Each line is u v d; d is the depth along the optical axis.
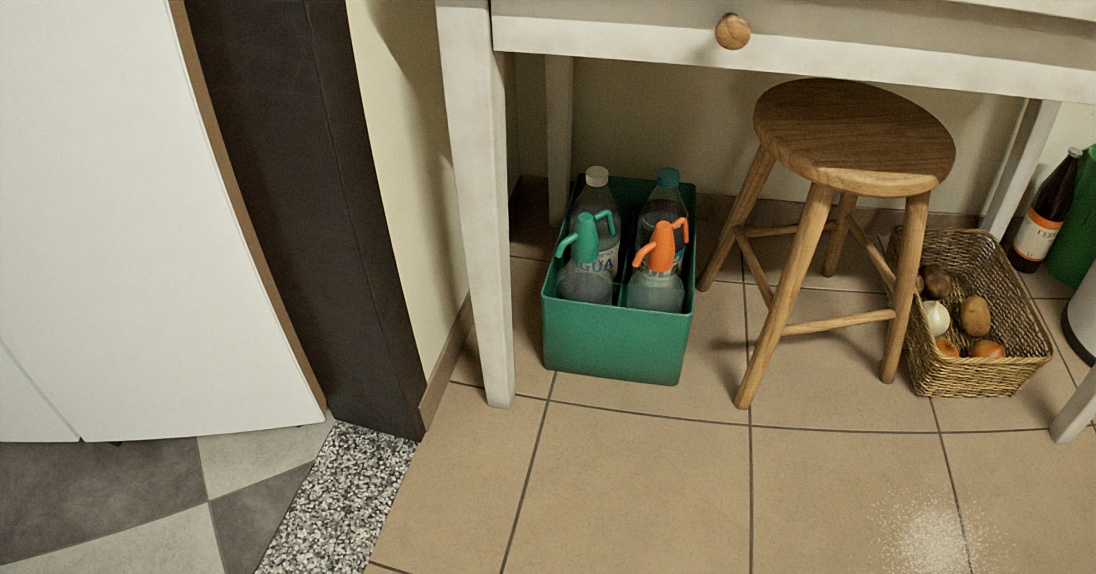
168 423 0.713
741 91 1.145
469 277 0.744
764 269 1.157
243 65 0.536
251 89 0.548
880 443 0.779
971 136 1.073
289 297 0.706
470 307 1.029
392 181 0.699
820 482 0.735
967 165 1.105
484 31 0.571
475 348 0.999
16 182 0.496
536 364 0.968
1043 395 0.793
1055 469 0.665
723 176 1.247
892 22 0.485
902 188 0.658
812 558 0.633
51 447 0.718
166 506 0.676
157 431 0.716
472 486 0.762
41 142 0.488
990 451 0.725
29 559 0.538
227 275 0.625
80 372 0.630
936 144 0.725
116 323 0.611
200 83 0.544
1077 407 0.674
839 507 0.695
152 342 0.639
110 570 0.564
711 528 0.692
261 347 0.689
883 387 0.873
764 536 0.672
